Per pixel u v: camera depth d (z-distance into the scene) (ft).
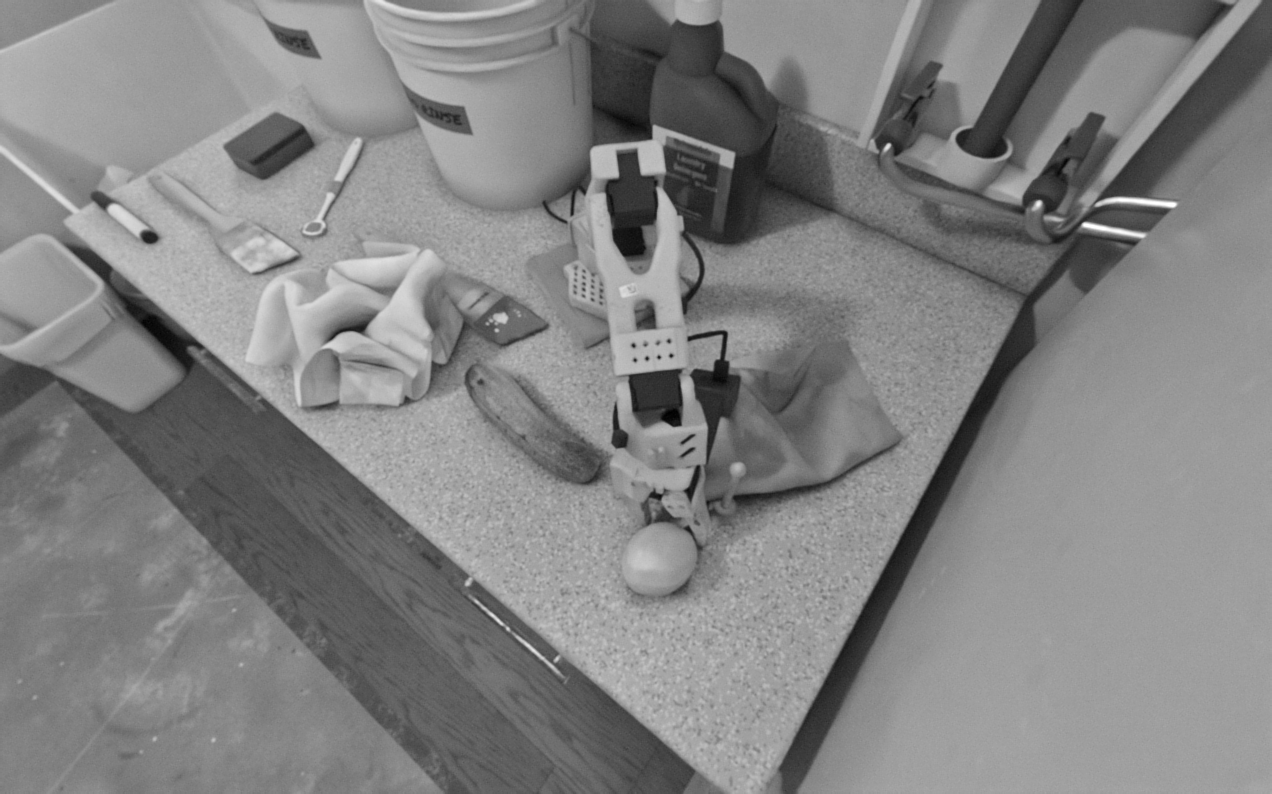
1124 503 0.843
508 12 1.749
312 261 2.309
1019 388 1.841
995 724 0.813
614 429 1.335
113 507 5.004
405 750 4.005
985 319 2.069
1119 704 0.613
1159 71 1.505
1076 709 0.672
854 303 2.123
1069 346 1.596
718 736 1.425
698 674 1.498
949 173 1.820
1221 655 0.530
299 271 1.996
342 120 2.677
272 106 2.874
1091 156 1.728
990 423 1.926
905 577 1.761
